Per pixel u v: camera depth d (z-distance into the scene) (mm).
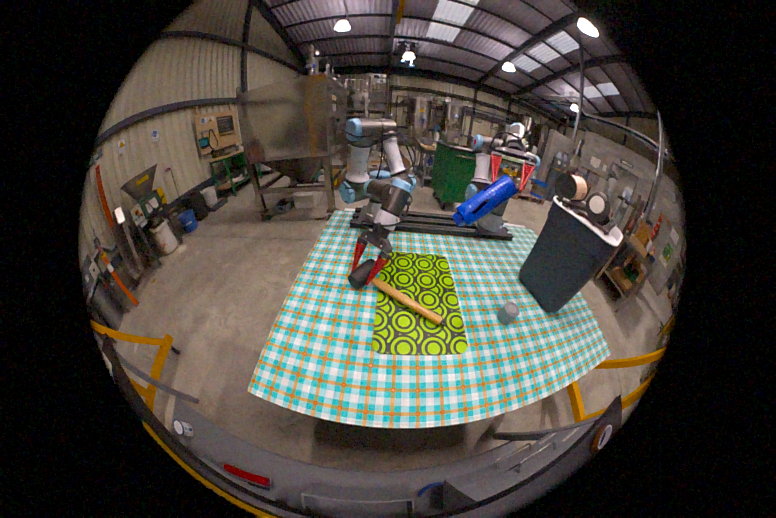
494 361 337
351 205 2545
